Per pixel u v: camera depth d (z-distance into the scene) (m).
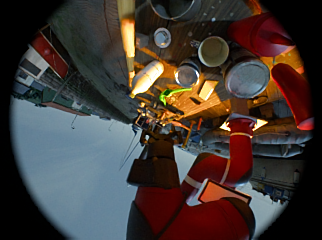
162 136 0.207
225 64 0.107
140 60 0.279
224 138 0.965
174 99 0.479
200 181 0.224
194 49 0.149
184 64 0.159
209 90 0.260
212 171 0.209
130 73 0.283
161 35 0.132
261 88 0.057
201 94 0.308
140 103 0.800
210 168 0.223
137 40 0.142
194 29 0.093
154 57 0.240
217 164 0.212
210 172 0.214
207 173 0.223
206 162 0.253
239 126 0.250
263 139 0.336
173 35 0.131
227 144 1.368
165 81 0.359
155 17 0.087
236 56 0.069
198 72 0.161
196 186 0.214
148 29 0.128
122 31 0.098
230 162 0.183
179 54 0.189
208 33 0.086
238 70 0.073
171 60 0.227
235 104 0.324
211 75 0.200
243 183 0.099
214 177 0.193
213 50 0.118
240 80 0.085
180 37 0.130
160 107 0.679
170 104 0.569
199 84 0.269
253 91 0.076
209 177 0.214
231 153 0.242
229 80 0.103
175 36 0.133
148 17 0.088
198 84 0.273
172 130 0.242
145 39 0.154
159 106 0.669
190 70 0.159
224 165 0.188
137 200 0.054
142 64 0.301
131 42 0.143
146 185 0.071
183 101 0.448
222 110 1.123
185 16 0.051
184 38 0.129
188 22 0.081
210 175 0.210
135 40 0.149
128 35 0.114
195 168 0.273
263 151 0.470
